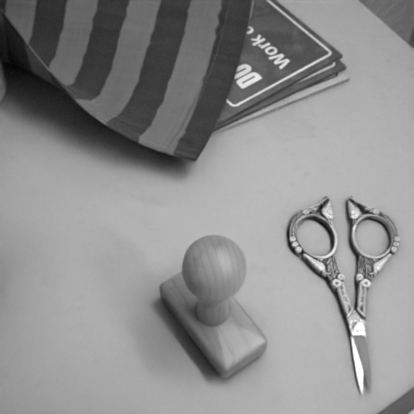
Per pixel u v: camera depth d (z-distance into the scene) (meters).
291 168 0.458
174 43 0.508
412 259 0.419
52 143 0.468
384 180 0.453
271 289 0.406
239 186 0.449
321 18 0.544
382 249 0.422
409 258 0.419
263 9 0.536
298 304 0.400
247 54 0.506
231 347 0.366
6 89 0.496
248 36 0.518
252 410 0.364
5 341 0.385
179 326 0.392
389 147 0.469
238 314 0.377
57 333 0.388
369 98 0.495
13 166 0.456
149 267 0.413
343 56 0.520
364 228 0.431
